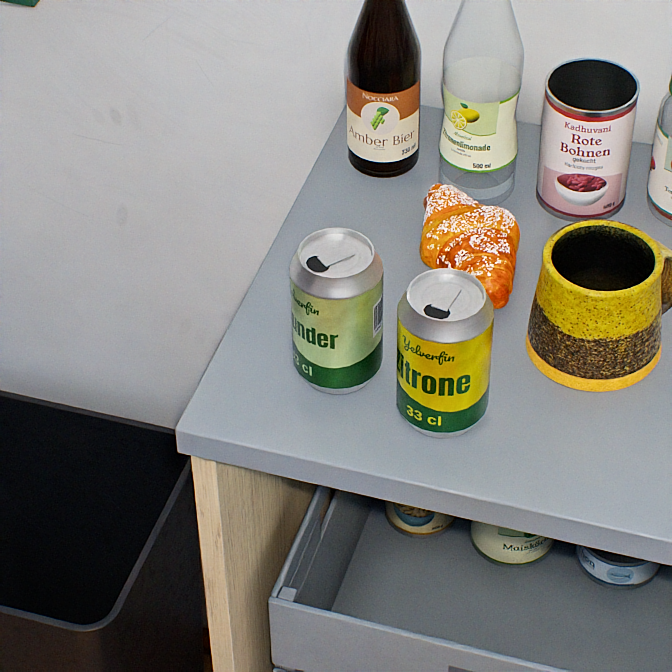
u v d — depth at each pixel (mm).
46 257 1808
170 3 1537
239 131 1612
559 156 1370
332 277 1186
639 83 1443
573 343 1241
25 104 1672
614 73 1381
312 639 1438
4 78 1658
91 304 1836
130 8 1554
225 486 1311
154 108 1625
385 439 1232
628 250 1274
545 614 1644
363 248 1214
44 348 1908
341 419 1247
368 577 1679
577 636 1625
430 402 1200
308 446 1228
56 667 1751
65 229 1771
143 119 1638
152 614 1831
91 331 1865
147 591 1794
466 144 1376
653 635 1625
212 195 1677
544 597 1659
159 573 1822
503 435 1234
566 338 1242
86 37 1593
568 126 1346
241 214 1682
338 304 1195
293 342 1253
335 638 1427
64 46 1608
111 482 1958
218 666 1453
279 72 1551
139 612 1783
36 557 2096
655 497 1190
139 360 1873
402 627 1635
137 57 1590
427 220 1372
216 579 1371
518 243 1354
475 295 1177
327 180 1449
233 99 1588
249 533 1408
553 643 1619
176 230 1724
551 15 1425
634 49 1423
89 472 1958
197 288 1770
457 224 1331
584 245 1281
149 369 1878
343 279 1188
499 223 1335
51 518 2036
